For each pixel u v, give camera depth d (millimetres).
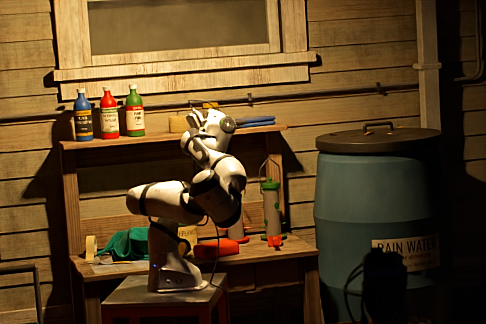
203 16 5780
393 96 5534
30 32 5094
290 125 5418
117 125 5074
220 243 4917
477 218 5701
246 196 5408
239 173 4164
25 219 5175
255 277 4894
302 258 4930
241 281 4874
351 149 4901
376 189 4880
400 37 5503
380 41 5481
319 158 5095
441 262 4996
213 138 4467
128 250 4891
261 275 4894
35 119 5136
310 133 5453
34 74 5122
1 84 5089
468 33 5583
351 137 5019
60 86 5133
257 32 5854
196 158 4336
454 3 5553
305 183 5473
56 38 5111
